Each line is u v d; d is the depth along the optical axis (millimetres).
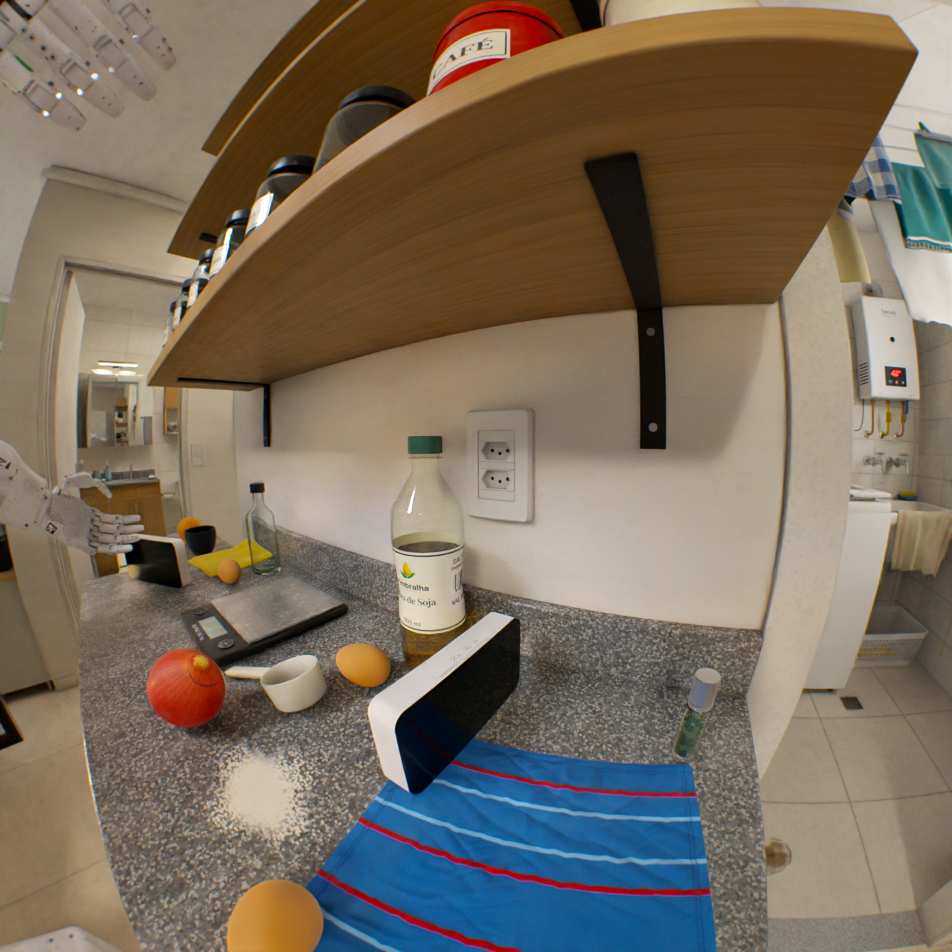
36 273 485
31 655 486
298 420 559
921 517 869
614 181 121
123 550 316
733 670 250
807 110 56
